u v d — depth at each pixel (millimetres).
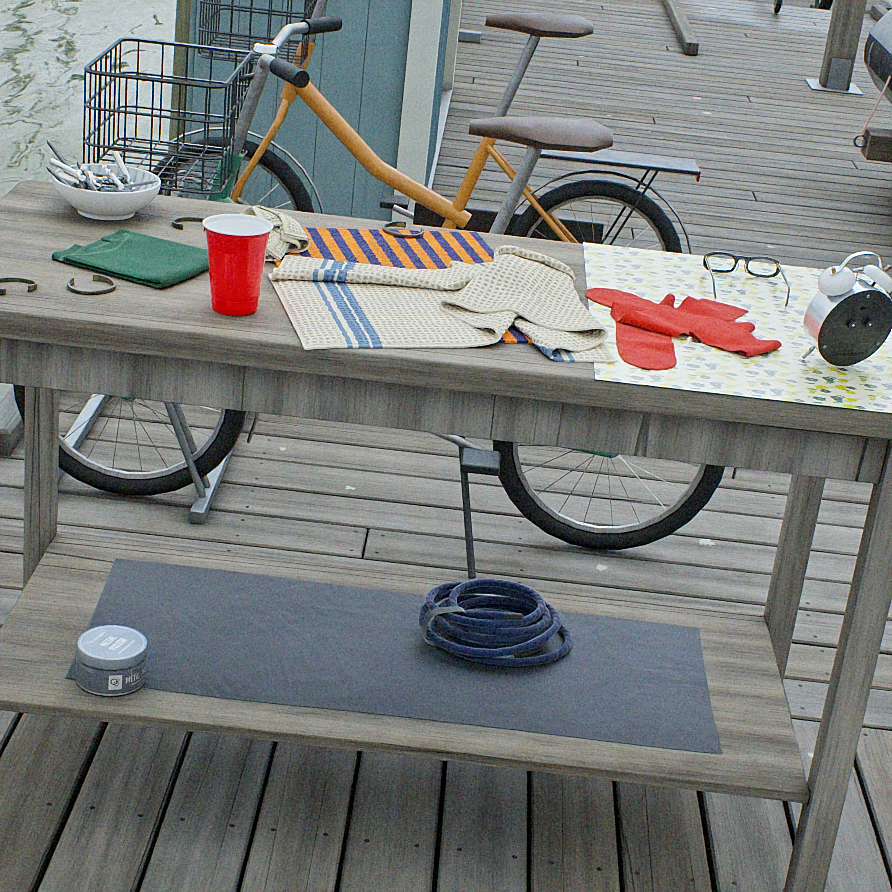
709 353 2395
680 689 2770
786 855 2800
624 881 2700
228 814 2744
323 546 3624
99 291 2357
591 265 2717
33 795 2738
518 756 2547
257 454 4020
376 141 5389
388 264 2603
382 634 2831
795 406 2261
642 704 2715
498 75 8367
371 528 3736
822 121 8154
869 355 2408
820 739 2515
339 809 2786
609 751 2584
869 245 6237
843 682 2448
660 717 2686
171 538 3587
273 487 3870
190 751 2891
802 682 3314
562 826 2808
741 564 3755
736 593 3625
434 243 2727
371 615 2885
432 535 3736
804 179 7065
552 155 4605
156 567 2961
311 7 4568
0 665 2629
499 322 2359
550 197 4696
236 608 2860
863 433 2271
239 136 3416
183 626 2789
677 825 2845
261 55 3233
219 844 2672
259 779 2838
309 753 2921
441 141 7020
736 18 10744
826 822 2540
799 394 2283
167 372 2328
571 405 2318
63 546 2998
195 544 3573
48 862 2634
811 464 2335
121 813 2718
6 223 2604
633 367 2312
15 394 3653
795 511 2917
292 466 3976
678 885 2699
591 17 10218
